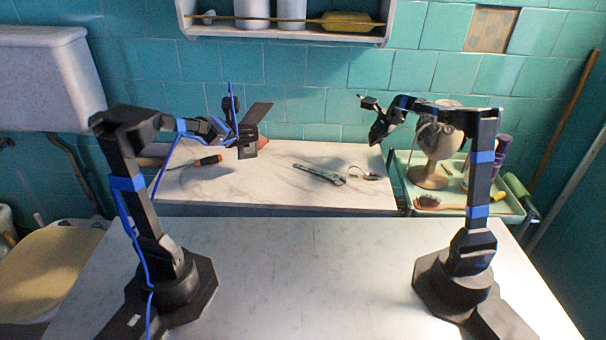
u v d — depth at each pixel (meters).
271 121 1.287
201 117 0.741
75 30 1.034
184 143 1.274
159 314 0.704
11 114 1.106
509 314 0.683
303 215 1.056
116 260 0.823
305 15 0.977
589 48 1.080
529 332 0.652
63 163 1.444
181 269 0.704
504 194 1.116
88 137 1.358
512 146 1.317
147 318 0.628
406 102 0.932
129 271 0.799
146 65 1.167
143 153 1.380
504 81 1.159
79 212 1.627
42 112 1.097
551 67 1.122
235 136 0.876
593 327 1.242
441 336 0.695
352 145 1.304
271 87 1.202
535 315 0.739
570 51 1.088
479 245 0.724
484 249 0.715
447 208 1.072
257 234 0.912
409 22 1.054
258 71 1.168
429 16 1.041
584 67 1.107
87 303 0.726
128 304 0.672
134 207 0.592
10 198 1.585
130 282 0.764
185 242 0.880
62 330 0.674
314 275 0.810
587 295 1.280
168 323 0.688
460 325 0.714
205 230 0.917
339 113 1.256
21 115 1.108
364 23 0.929
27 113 1.102
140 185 0.563
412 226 0.957
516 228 1.592
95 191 1.538
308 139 1.329
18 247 1.292
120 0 1.041
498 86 1.171
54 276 1.190
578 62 1.108
